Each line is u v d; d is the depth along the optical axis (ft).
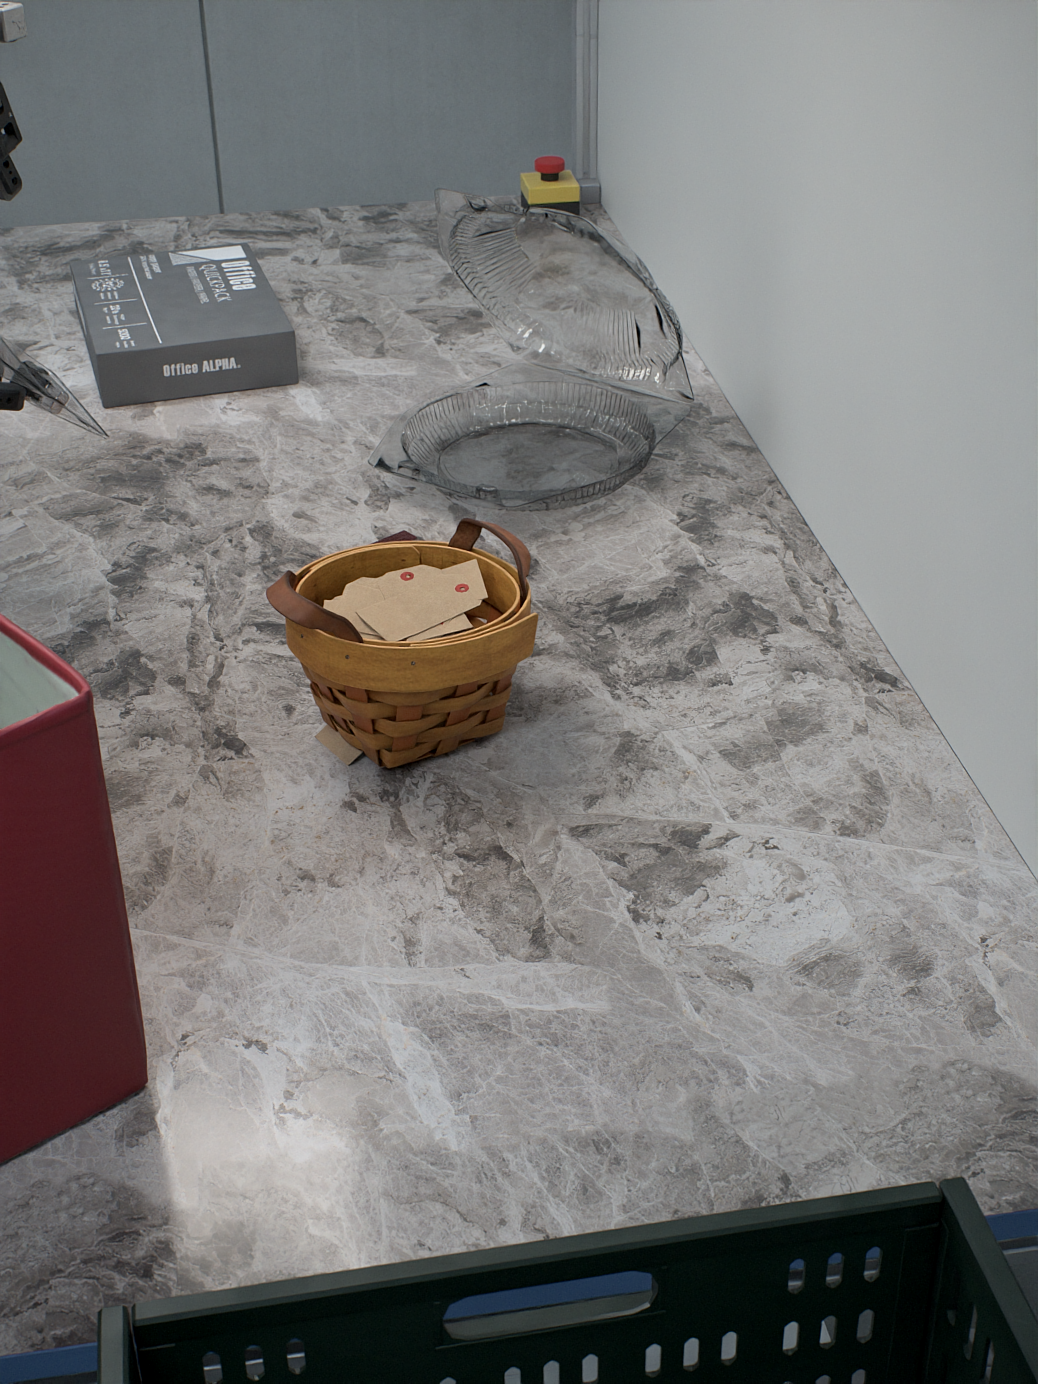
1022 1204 3.504
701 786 4.648
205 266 7.256
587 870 4.369
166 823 4.546
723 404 6.597
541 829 4.506
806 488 5.792
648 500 5.975
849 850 4.421
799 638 5.243
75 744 3.312
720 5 6.221
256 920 4.231
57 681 3.405
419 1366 2.865
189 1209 3.519
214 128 10.932
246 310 6.859
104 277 7.165
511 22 10.926
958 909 4.233
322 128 11.043
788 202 5.688
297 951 4.139
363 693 4.531
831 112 5.214
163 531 5.836
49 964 3.473
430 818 4.549
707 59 6.447
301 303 7.478
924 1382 3.090
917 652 4.952
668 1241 2.821
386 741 4.622
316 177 11.186
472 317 7.328
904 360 4.834
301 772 4.721
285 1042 3.895
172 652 5.222
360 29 10.793
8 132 4.889
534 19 10.941
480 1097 3.754
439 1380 2.890
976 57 4.198
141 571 5.620
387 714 4.571
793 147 5.586
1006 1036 3.884
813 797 4.603
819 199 5.392
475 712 4.807
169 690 5.055
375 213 8.407
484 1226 3.475
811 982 4.031
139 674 5.126
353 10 10.732
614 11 7.823
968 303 4.379
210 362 6.658
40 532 5.841
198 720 4.929
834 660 5.142
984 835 4.464
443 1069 3.822
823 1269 2.919
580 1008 3.971
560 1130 3.676
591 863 4.392
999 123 4.110
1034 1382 2.618
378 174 11.243
